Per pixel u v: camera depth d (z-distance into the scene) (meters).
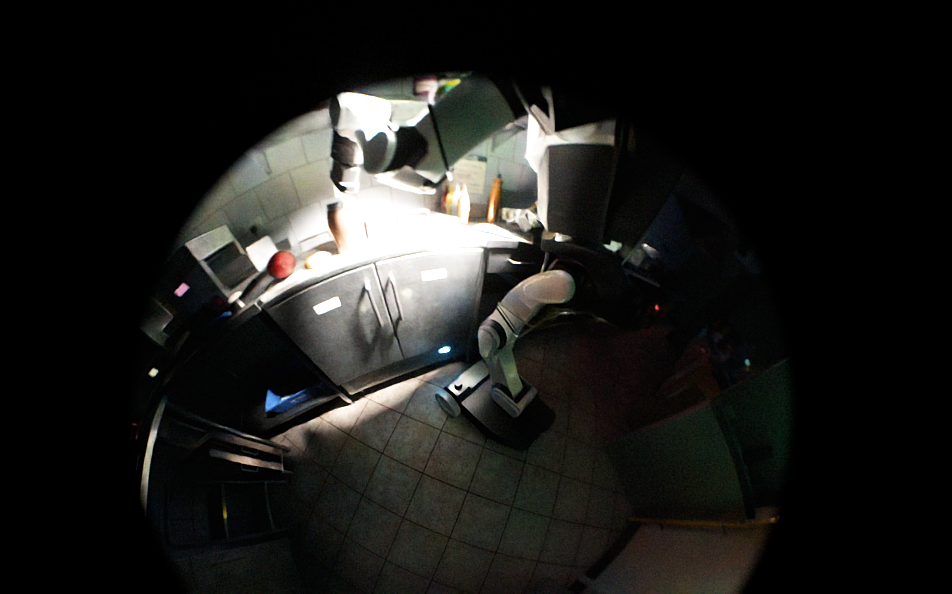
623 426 1.209
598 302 0.295
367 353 0.764
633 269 0.948
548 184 0.152
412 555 0.761
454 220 0.531
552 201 0.178
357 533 0.774
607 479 1.006
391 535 0.798
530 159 0.128
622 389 1.395
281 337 0.460
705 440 0.389
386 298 0.569
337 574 0.637
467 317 0.859
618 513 0.894
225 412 0.635
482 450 1.056
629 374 1.514
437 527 0.845
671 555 0.387
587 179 0.107
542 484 0.983
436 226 0.534
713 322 1.397
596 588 0.541
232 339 0.588
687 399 0.525
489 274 1.089
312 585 0.562
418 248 0.446
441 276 0.585
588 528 0.858
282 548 0.499
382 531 0.801
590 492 0.966
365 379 0.973
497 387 0.867
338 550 0.707
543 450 1.079
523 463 1.035
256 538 0.514
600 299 0.284
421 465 0.987
